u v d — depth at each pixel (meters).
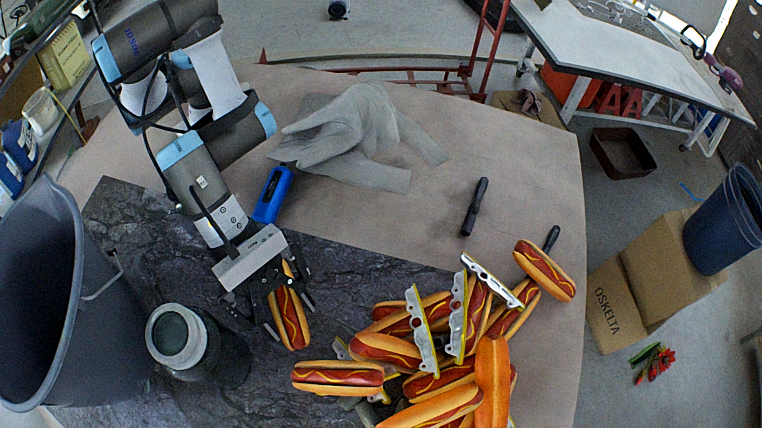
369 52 2.110
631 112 1.702
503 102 1.464
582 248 0.613
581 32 1.150
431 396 0.433
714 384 1.142
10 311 0.287
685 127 1.808
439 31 2.375
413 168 0.680
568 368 0.502
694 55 1.112
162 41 0.327
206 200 0.383
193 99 0.589
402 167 0.679
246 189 0.639
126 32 0.283
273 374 0.483
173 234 0.584
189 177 0.366
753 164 1.610
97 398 0.304
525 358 0.511
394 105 0.766
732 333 1.284
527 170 0.697
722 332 1.294
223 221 0.399
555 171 0.702
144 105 0.410
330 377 0.433
